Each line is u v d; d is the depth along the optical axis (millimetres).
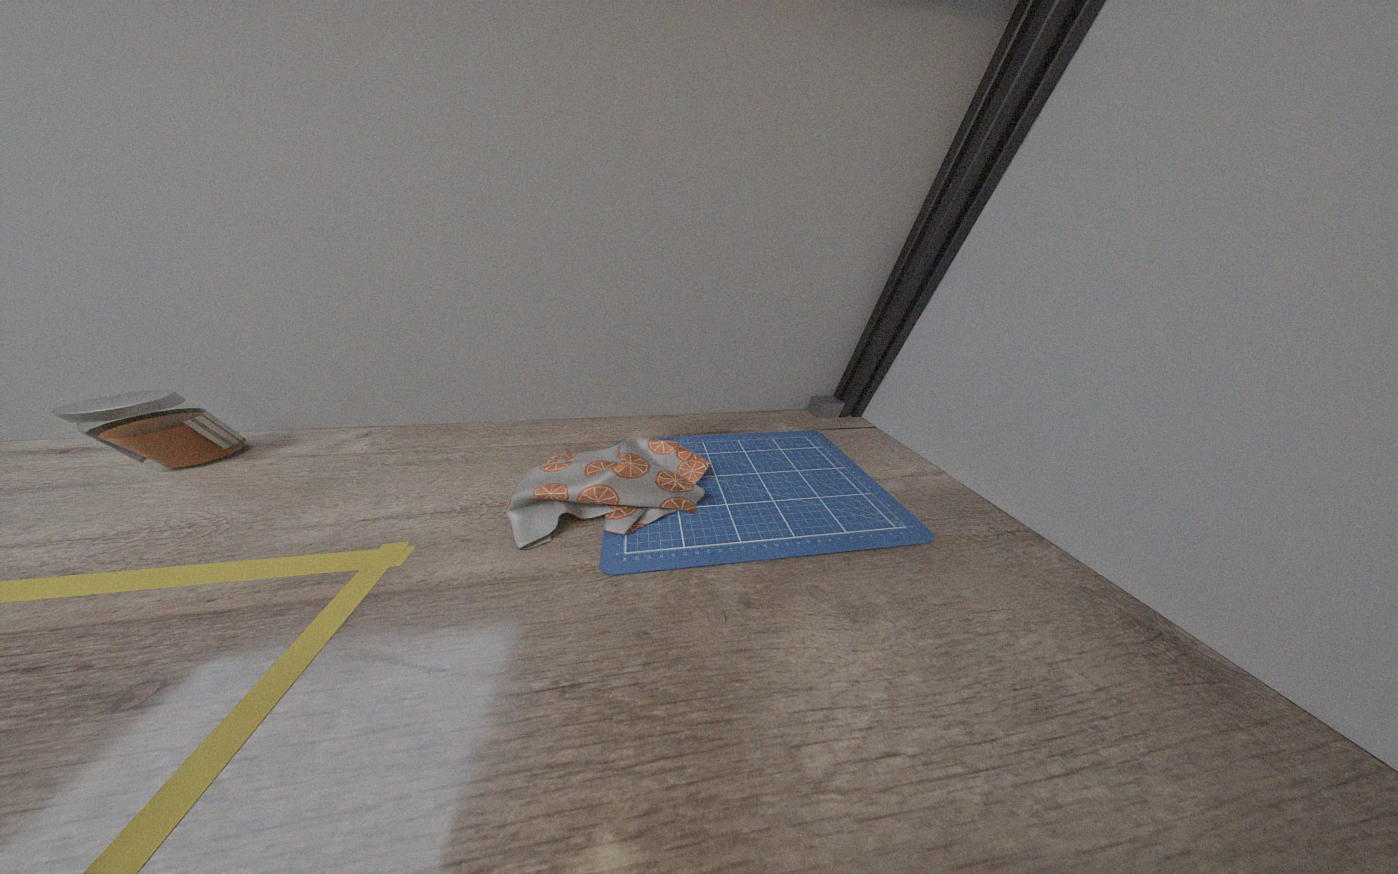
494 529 266
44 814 126
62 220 251
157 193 247
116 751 143
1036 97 242
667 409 473
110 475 324
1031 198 259
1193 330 188
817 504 299
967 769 142
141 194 246
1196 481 191
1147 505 210
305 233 275
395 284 312
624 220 297
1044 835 126
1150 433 207
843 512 289
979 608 210
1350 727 153
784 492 314
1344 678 153
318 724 152
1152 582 211
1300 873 118
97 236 261
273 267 290
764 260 337
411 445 387
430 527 267
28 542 246
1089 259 229
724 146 268
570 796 133
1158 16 192
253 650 181
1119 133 210
